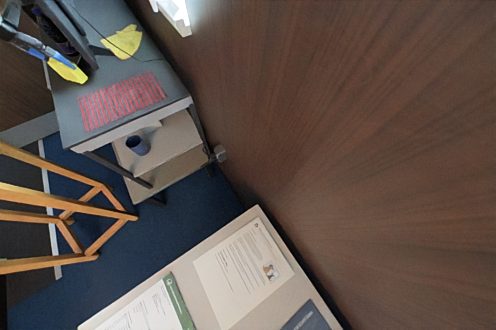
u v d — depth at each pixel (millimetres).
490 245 124
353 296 382
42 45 513
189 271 547
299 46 178
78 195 1402
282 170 371
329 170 236
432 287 186
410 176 148
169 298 511
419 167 138
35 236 1263
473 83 94
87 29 848
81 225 1298
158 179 1074
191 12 367
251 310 504
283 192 433
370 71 134
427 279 187
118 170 760
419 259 183
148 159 901
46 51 523
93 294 1109
